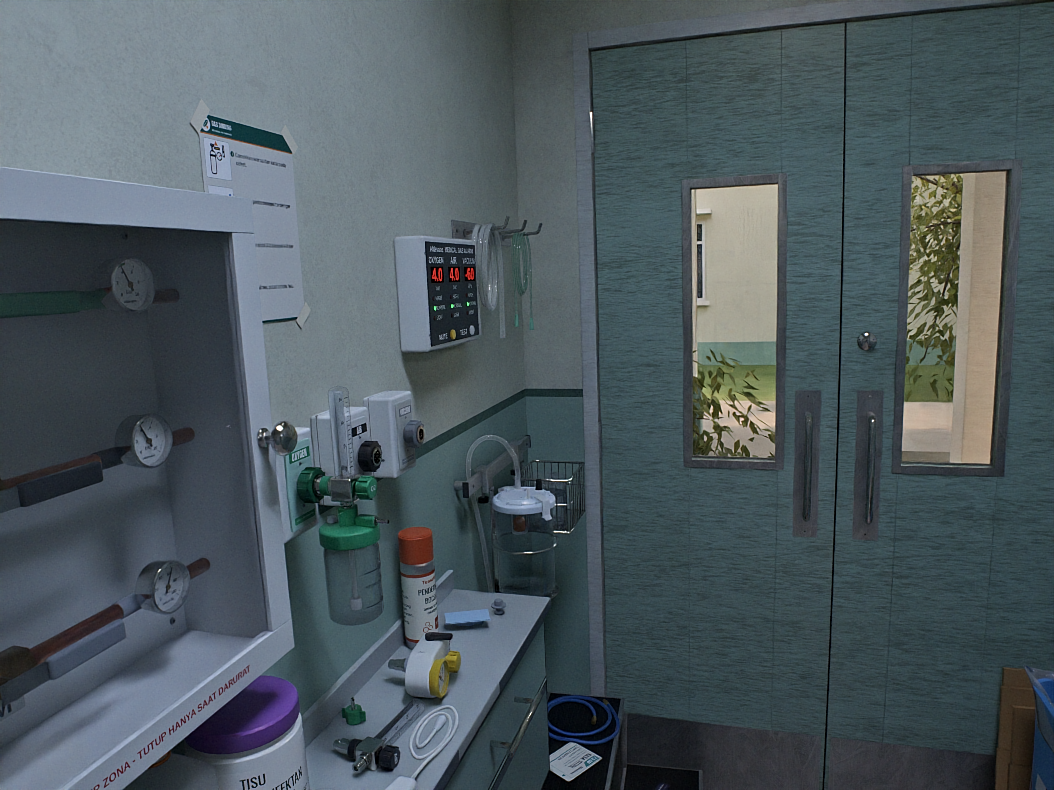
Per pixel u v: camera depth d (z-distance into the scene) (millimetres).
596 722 1911
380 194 1227
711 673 2027
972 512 1770
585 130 1869
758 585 1950
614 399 1978
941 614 1829
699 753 2076
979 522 1769
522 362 2006
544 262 1960
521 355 1997
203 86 822
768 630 1962
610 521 2038
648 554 2023
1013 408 1707
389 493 1268
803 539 1897
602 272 1931
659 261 1885
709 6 1742
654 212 1869
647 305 1912
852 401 1808
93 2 677
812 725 1970
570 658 2131
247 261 695
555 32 1854
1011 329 1679
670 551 2003
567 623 2115
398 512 1301
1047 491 1715
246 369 696
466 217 1601
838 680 1930
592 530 2042
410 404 1220
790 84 1730
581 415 2001
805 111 1731
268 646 730
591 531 2044
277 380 963
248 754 733
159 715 595
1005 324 1681
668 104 1816
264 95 928
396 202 1283
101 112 690
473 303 1485
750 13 1716
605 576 2069
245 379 696
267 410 727
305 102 1015
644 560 2029
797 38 1709
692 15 1756
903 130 1678
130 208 560
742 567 1954
